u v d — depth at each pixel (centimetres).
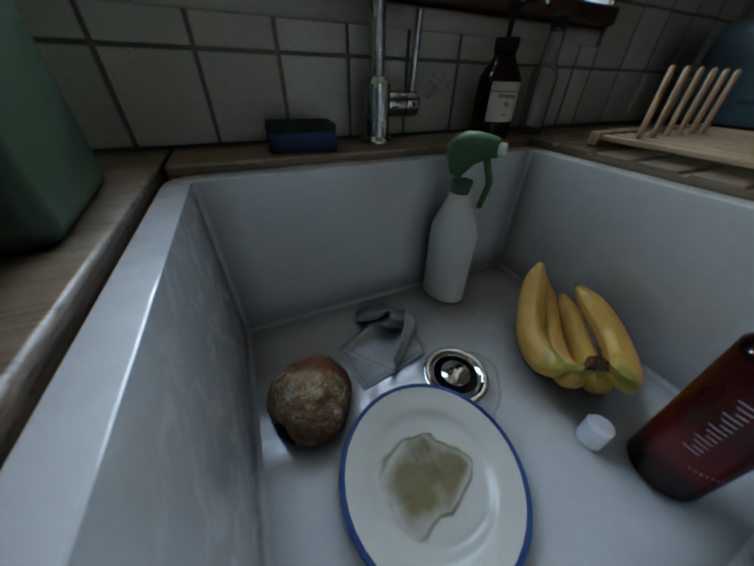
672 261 34.9
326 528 25.1
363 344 41.7
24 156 15.2
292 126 36.2
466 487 27.4
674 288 35.2
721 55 60.1
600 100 67.1
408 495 26.7
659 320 37.3
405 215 45.2
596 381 32.0
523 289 41.6
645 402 35.8
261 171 34.4
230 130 40.4
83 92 32.7
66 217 17.4
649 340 38.8
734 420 21.4
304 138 37.5
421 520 25.3
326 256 43.0
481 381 37.5
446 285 47.9
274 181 34.4
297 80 40.5
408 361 39.7
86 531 7.8
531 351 36.1
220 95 37.9
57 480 8.3
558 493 27.7
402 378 37.7
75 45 30.7
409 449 30.1
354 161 39.4
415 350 40.7
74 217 18.8
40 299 13.2
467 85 51.5
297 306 45.5
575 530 25.4
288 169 35.4
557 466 29.6
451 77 49.5
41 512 7.7
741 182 31.9
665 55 68.2
